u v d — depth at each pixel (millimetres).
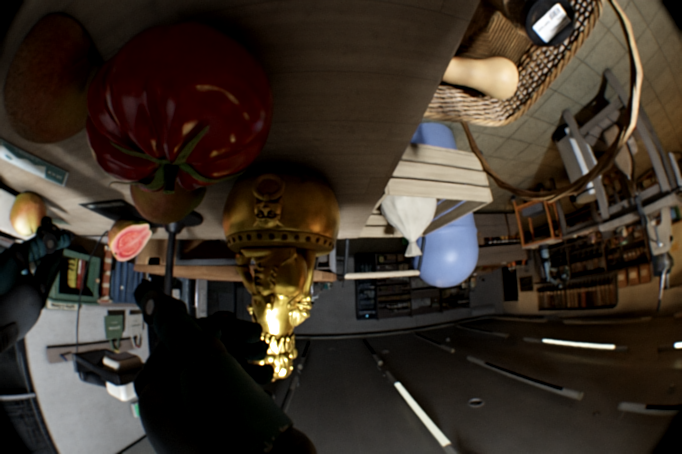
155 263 1029
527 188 2437
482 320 6500
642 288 1671
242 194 184
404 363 3756
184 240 893
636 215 574
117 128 51
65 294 626
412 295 6658
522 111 382
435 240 1237
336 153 187
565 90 891
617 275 2265
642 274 1652
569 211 3478
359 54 97
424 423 1526
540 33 150
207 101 56
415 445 1357
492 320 6145
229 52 56
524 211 2533
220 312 120
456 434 1379
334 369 3700
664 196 373
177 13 58
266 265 193
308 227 188
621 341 1455
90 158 134
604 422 526
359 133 162
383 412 2059
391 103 131
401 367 3558
